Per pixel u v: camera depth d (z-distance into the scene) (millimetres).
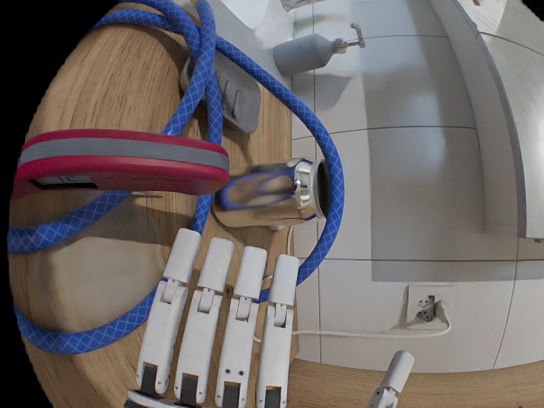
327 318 404
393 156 336
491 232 271
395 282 356
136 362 105
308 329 420
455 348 328
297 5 281
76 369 54
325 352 413
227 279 223
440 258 328
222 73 177
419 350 351
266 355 89
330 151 170
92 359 70
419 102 308
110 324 86
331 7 323
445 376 322
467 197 303
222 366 78
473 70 222
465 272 315
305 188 160
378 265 363
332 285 394
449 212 316
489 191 270
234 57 137
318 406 289
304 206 166
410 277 347
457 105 285
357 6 304
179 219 159
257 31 227
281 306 108
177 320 82
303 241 404
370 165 350
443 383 304
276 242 337
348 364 400
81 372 57
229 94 196
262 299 217
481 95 228
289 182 160
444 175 312
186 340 76
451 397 263
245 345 87
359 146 352
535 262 264
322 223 388
